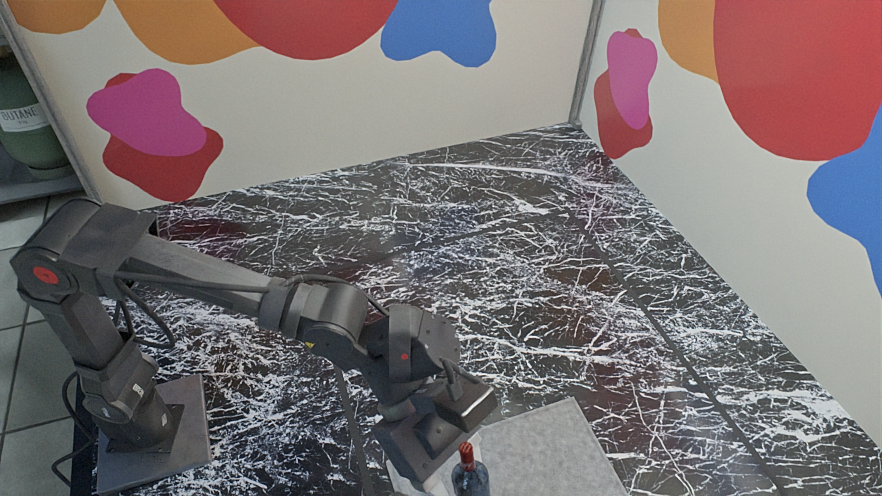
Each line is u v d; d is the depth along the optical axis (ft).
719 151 3.445
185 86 3.556
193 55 3.446
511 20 4.036
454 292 3.555
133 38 3.264
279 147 4.084
